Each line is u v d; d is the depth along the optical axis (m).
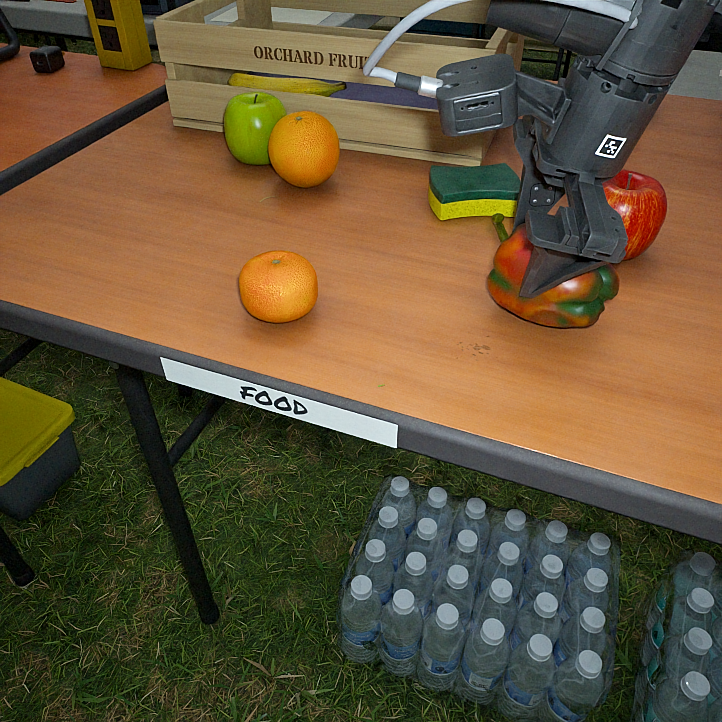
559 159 0.391
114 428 1.414
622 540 1.193
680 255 0.573
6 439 1.185
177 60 0.751
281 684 1.000
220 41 0.718
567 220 0.381
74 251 0.583
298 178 0.648
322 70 0.701
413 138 0.716
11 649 1.044
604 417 0.422
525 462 0.401
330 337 0.487
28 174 0.739
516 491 1.279
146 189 0.677
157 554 1.175
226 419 1.433
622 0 0.318
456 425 0.418
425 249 0.583
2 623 1.077
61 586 1.128
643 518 0.391
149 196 0.664
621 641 1.040
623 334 0.488
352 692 0.991
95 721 0.961
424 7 0.313
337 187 0.678
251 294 0.473
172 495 0.836
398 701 0.981
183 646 1.043
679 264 0.562
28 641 1.052
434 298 0.525
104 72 0.975
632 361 0.465
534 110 0.376
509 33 0.707
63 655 1.036
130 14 0.942
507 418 0.422
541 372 0.456
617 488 0.385
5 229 0.614
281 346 0.479
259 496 1.273
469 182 0.624
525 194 0.481
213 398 0.905
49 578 1.111
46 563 1.162
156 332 0.493
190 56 0.742
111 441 1.385
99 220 0.626
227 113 0.689
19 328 0.530
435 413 0.426
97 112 0.848
